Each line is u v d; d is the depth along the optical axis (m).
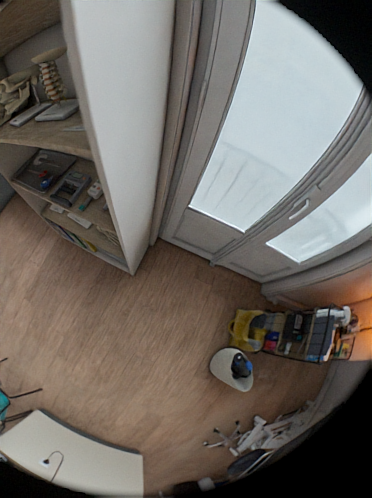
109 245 0.925
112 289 1.253
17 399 0.634
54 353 0.976
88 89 0.125
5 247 1.396
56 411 0.667
